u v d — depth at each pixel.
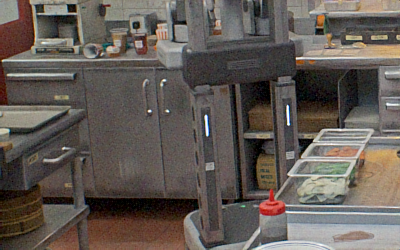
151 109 5.011
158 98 4.994
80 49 5.145
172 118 5.008
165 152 5.058
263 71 4.078
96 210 5.449
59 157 3.583
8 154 3.317
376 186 2.933
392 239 2.530
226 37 4.116
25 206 3.651
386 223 2.637
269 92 5.528
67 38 5.256
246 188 5.074
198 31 3.947
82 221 3.949
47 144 3.595
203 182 4.068
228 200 5.147
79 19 5.150
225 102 4.948
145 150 5.070
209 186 4.079
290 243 2.334
